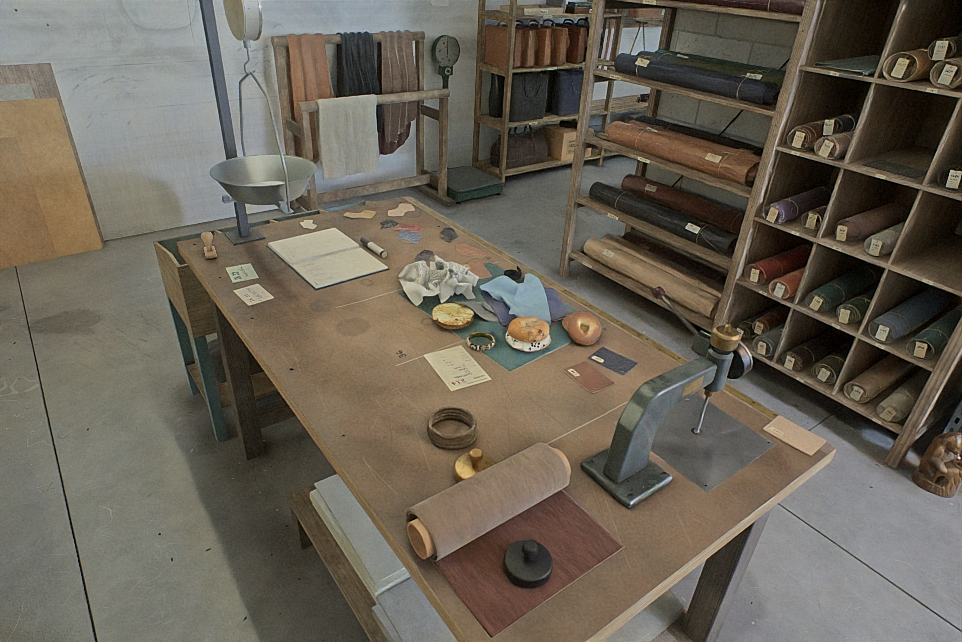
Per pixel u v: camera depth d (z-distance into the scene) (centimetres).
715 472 115.5
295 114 416.8
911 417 231.8
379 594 160.0
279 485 220.8
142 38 352.2
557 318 159.3
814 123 242.3
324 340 147.7
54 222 357.9
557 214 460.5
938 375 220.4
